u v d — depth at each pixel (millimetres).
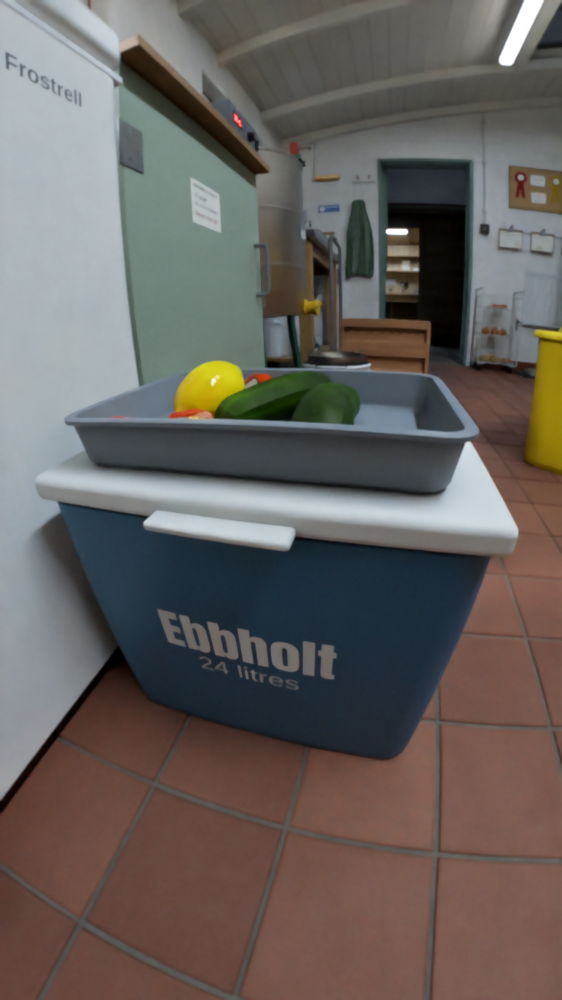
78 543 302
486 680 422
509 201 2381
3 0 145
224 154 644
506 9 1057
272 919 207
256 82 1735
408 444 205
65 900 205
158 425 238
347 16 1153
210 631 302
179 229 551
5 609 286
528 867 214
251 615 277
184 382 325
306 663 287
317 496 229
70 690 366
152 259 500
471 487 230
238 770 344
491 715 374
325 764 347
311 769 343
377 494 228
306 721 337
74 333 341
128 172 402
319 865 249
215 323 737
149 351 536
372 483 226
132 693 435
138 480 261
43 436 323
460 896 206
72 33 214
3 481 283
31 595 318
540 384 950
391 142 2442
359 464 221
